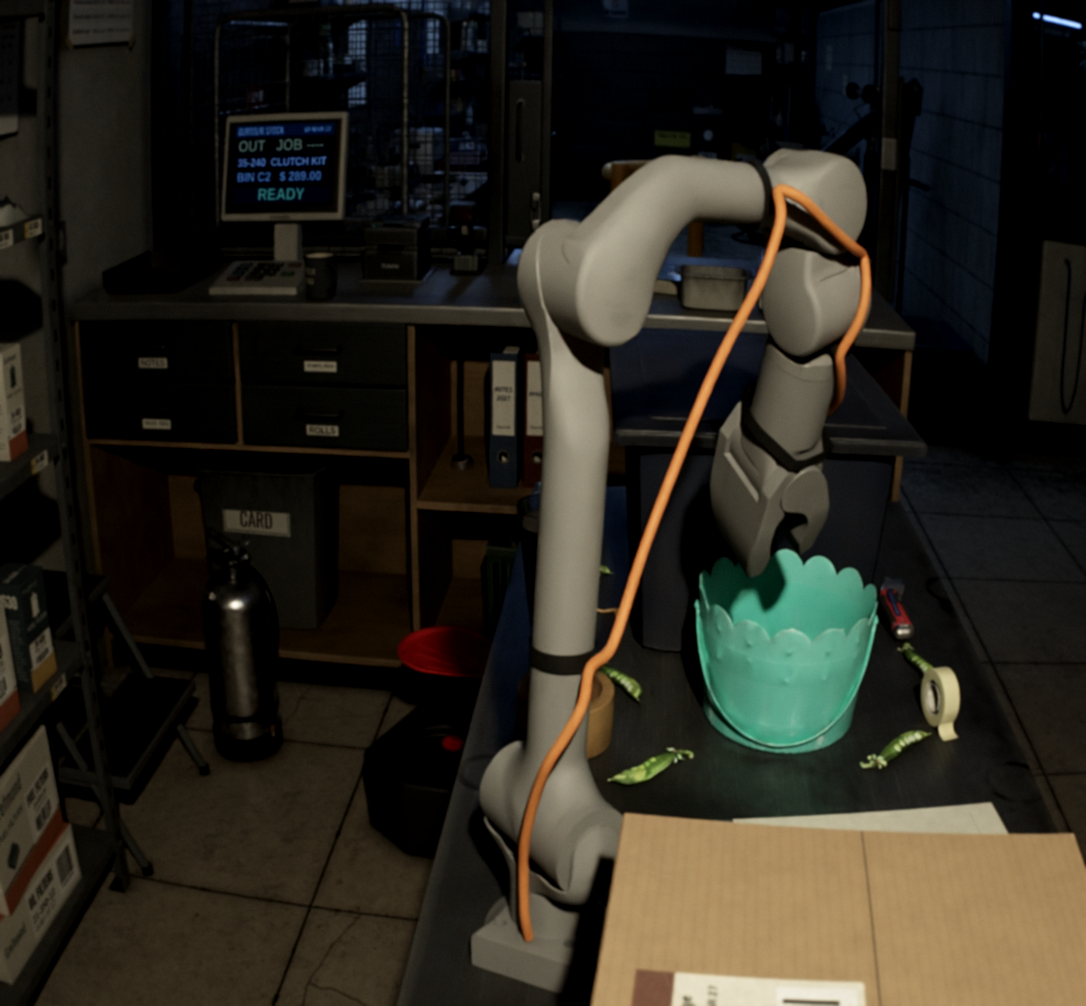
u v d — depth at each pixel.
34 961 1.852
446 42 3.992
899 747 1.118
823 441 0.980
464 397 3.397
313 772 2.753
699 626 1.178
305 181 3.055
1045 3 10.337
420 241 3.038
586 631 0.791
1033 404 5.143
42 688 1.955
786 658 1.093
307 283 2.805
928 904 0.598
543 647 0.793
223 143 3.951
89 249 2.960
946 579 3.866
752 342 1.576
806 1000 0.535
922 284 6.447
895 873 0.626
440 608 3.351
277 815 2.581
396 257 3.002
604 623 1.389
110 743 2.371
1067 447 5.301
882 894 0.609
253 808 2.598
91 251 2.974
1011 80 4.586
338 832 2.543
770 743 1.123
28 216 1.843
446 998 0.814
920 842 0.652
